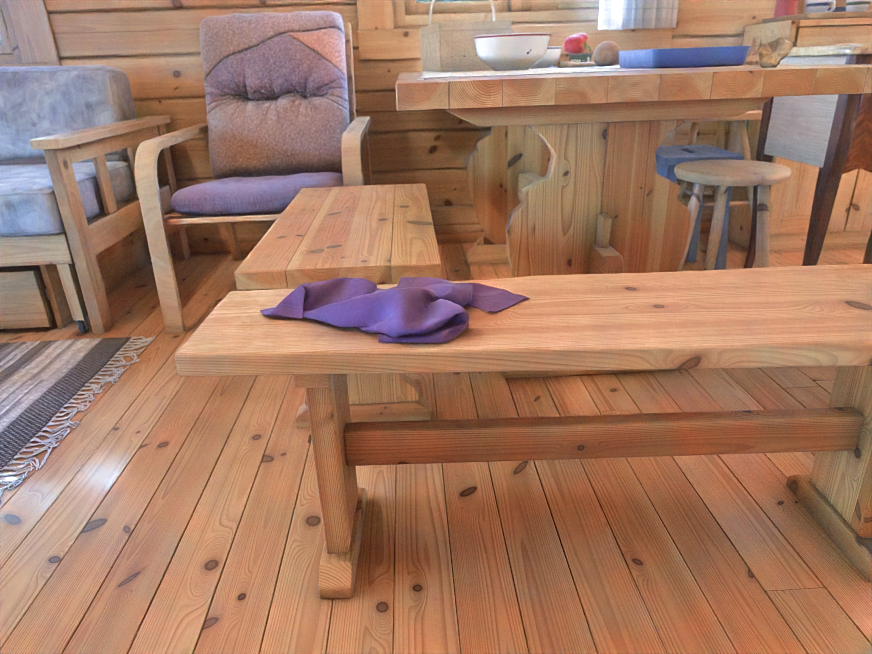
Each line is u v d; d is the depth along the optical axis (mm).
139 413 1509
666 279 996
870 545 968
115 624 932
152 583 1004
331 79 2224
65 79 2238
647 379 1587
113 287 2388
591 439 974
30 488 1248
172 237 2790
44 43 2444
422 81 1106
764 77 1094
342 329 849
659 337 791
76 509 1182
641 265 1516
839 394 1024
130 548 1080
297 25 2200
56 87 2244
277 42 2188
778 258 2482
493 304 907
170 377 1683
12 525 1146
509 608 936
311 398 874
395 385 1398
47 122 2279
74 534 1117
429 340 791
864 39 2230
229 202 1855
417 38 2500
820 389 1512
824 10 2238
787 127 2022
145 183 1804
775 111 2080
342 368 794
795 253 2537
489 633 896
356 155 1821
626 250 1498
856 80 1103
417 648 877
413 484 1220
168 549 1075
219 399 1561
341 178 2078
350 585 955
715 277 998
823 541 1043
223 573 1020
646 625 900
